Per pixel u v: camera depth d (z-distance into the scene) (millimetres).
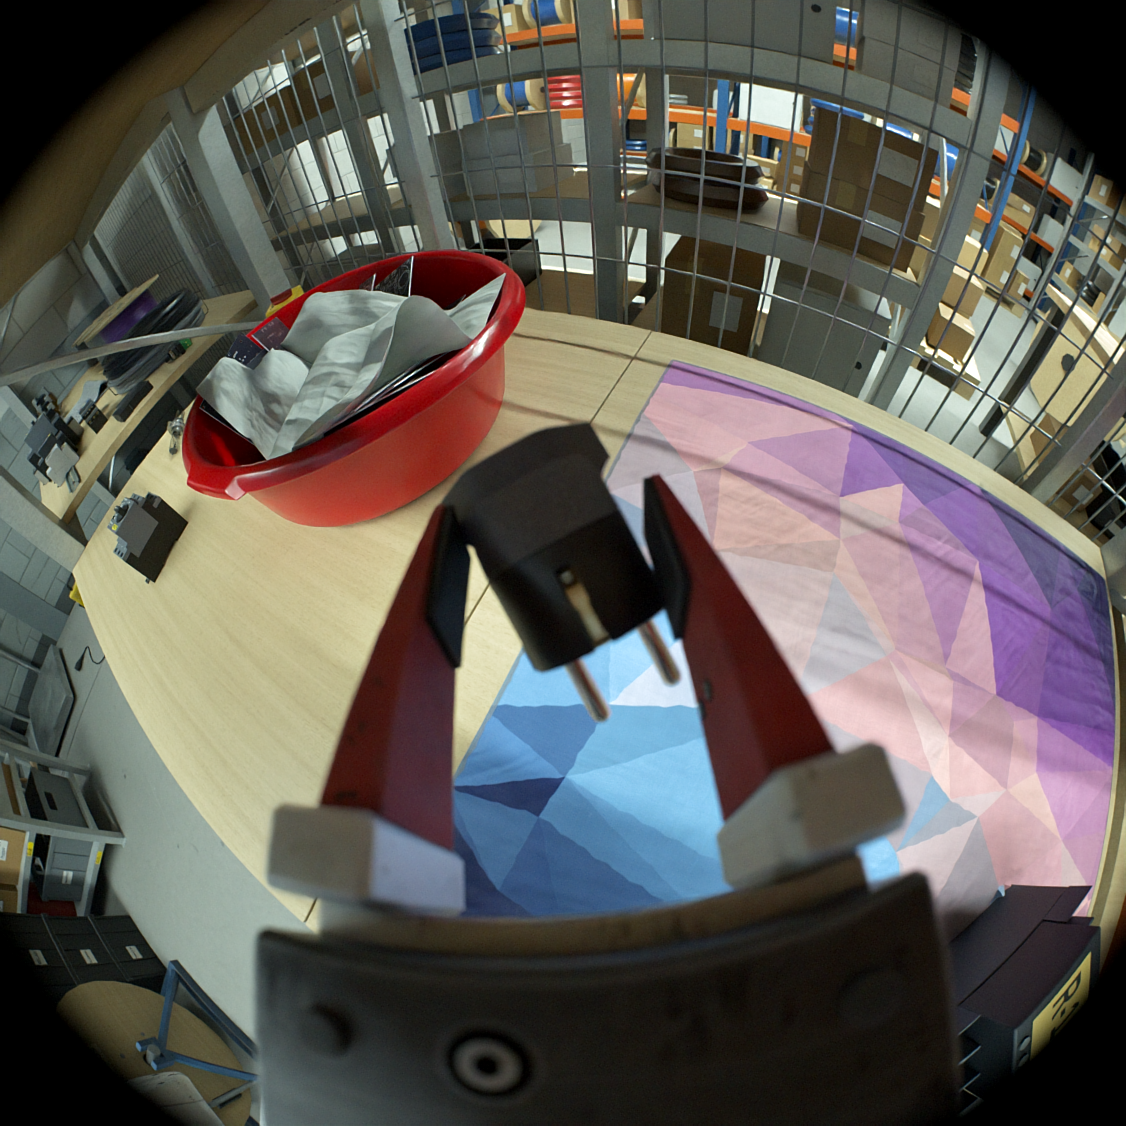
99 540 466
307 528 409
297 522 380
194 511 450
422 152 429
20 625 967
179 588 392
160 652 353
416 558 81
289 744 303
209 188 403
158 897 712
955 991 107
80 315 869
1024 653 270
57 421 495
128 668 345
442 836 61
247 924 722
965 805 222
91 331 687
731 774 57
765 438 414
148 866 763
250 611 368
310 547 396
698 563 70
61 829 531
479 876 252
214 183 392
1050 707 237
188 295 630
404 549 384
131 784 904
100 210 447
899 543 344
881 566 335
